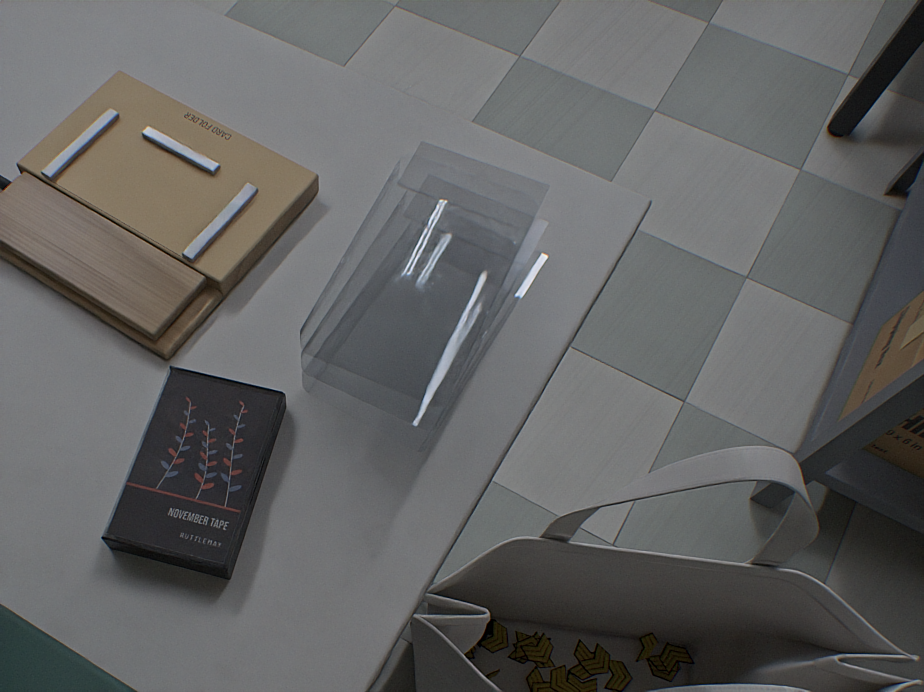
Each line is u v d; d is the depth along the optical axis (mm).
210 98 539
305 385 451
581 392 1314
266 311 471
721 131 1536
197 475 412
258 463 423
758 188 1480
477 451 434
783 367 1328
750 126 1541
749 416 1293
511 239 490
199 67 551
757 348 1344
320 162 516
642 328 1361
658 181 1489
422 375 453
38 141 525
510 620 1161
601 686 1121
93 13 573
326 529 417
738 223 1448
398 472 429
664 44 1632
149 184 489
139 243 471
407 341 462
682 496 1239
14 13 574
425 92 1584
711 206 1464
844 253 1420
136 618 399
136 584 406
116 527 401
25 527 418
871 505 1103
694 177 1492
